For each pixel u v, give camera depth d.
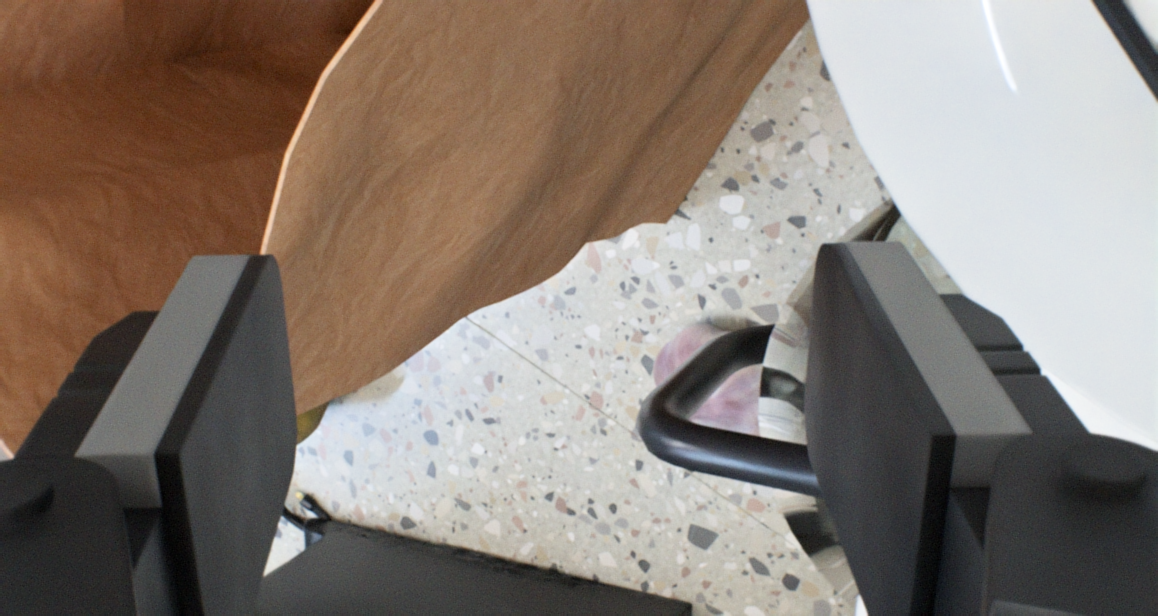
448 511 0.722
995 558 0.072
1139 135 0.174
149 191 0.390
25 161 0.395
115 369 0.105
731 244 0.601
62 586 0.071
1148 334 0.191
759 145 0.582
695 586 0.662
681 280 0.618
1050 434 0.084
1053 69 0.177
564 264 0.511
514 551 0.708
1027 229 0.195
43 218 0.351
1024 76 0.180
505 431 0.689
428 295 0.382
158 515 0.086
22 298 0.339
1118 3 0.168
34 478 0.078
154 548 0.085
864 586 0.105
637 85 0.411
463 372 0.691
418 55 0.270
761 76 0.566
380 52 0.253
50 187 0.374
